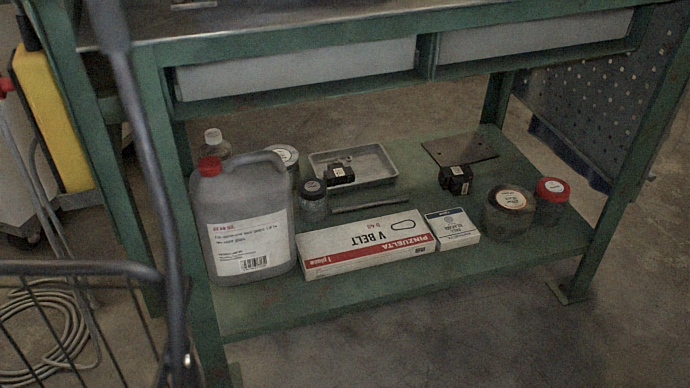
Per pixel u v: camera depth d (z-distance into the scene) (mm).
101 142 713
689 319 1326
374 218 1250
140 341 1264
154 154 406
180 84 777
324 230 1218
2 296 1362
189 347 547
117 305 1343
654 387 1187
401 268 1179
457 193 1358
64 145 770
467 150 1506
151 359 1229
